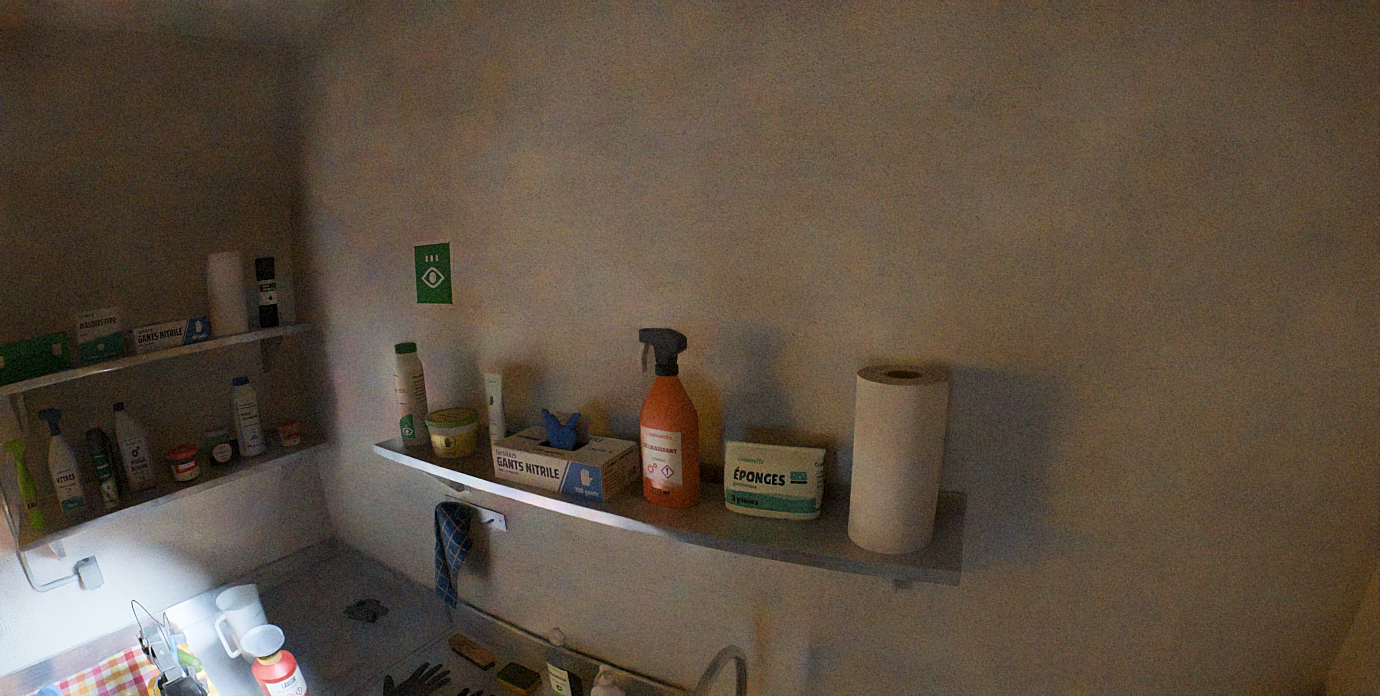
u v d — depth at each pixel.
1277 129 0.466
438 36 1.091
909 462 0.657
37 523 0.613
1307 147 0.442
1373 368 0.417
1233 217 0.532
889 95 0.733
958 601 0.797
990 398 0.740
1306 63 0.408
